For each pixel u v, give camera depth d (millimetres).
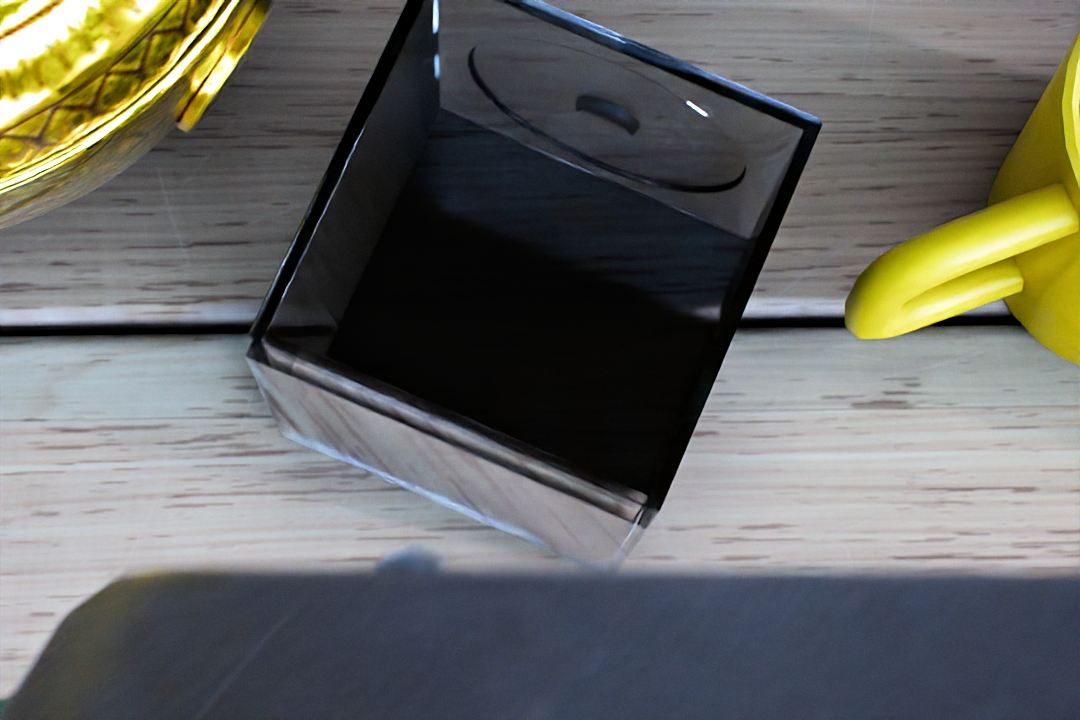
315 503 413
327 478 414
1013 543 418
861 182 434
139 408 415
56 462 412
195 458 414
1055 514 420
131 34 325
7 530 409
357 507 413
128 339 419
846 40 440
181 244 423
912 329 408
